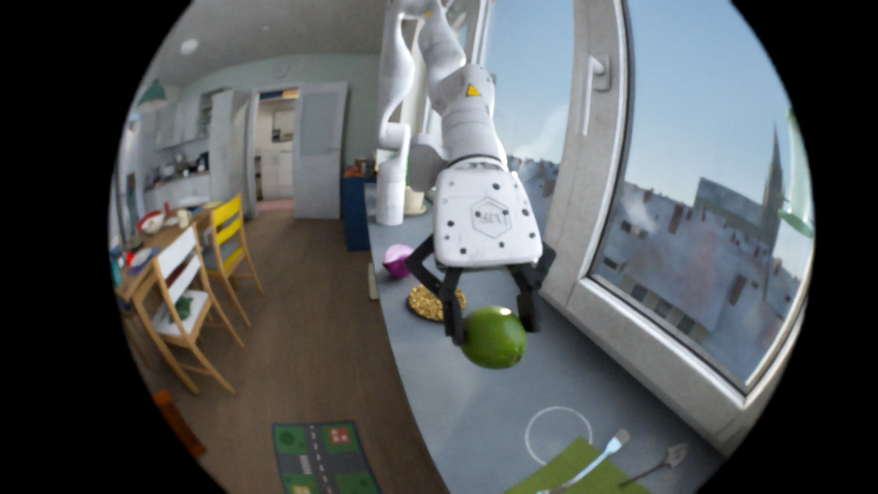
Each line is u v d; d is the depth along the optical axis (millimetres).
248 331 889
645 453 92
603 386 220
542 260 217
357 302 1510
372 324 1339
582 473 99
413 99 1221
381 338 1243
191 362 371
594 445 135
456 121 240
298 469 307
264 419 453
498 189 212
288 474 250
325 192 2807
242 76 1538
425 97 1198
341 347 1091
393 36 345
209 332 669
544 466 122
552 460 128
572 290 351
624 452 109
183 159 1255
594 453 123
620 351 247
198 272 648
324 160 2640
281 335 997
